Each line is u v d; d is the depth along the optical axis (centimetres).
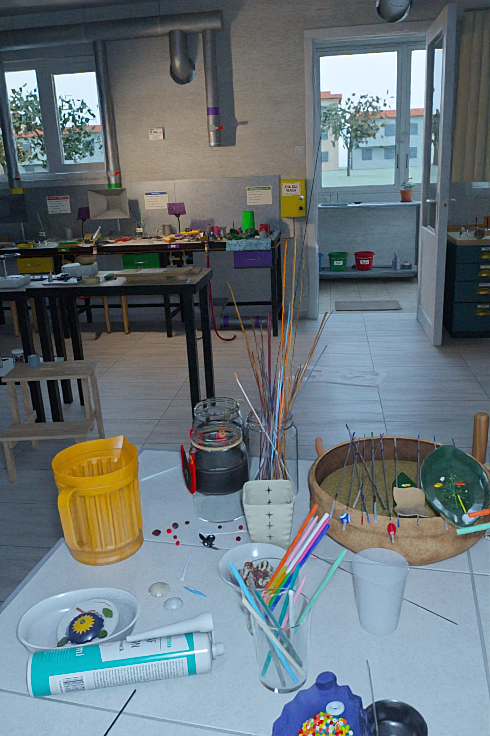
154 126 519.1
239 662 76.7
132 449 101.4
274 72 493.4
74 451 102.3
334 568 62.1
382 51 653.3
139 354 470.9
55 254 499.9
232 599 88.0
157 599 88.7
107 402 376.6
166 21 476.4
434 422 324.7
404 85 659.8
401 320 529.6
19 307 320.5
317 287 549.7
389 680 72.8
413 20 468.5
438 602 85.1
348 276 729.0
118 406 369.4
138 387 399.8
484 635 78.8
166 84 507.3
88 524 94.4
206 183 526.6
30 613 82.2
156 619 84.8
